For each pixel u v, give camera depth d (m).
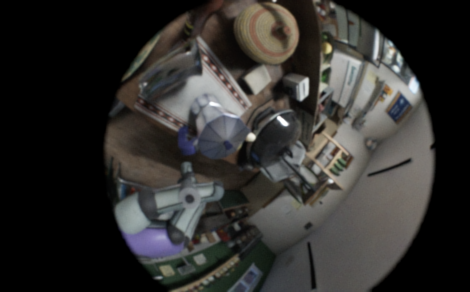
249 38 0.116
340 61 0.976
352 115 2.295
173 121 0.200
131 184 0.307
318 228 2.046
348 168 2.325
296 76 0.335
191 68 0.095
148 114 0.116
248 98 0.344
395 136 1.067
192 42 0.054
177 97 0.166
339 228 1.336
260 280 1.016
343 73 1.159
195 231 0.790
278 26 0.100
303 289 0.465
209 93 0.232
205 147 0.161
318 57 0.226
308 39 0.174
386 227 0.387
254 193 2.915
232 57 0.188
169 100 0.152
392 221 0.348
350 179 2.221
